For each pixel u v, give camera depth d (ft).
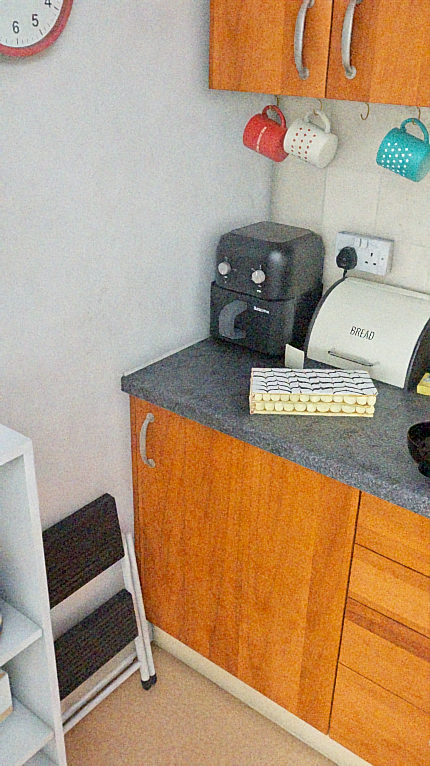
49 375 4.887
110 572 6.117
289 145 5.247
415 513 4.294
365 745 5.278
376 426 4.857
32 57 4.065
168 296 5.649
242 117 5.726
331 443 4.644
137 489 5.965
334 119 5.764
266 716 6.239
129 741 6.007
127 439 5.768
